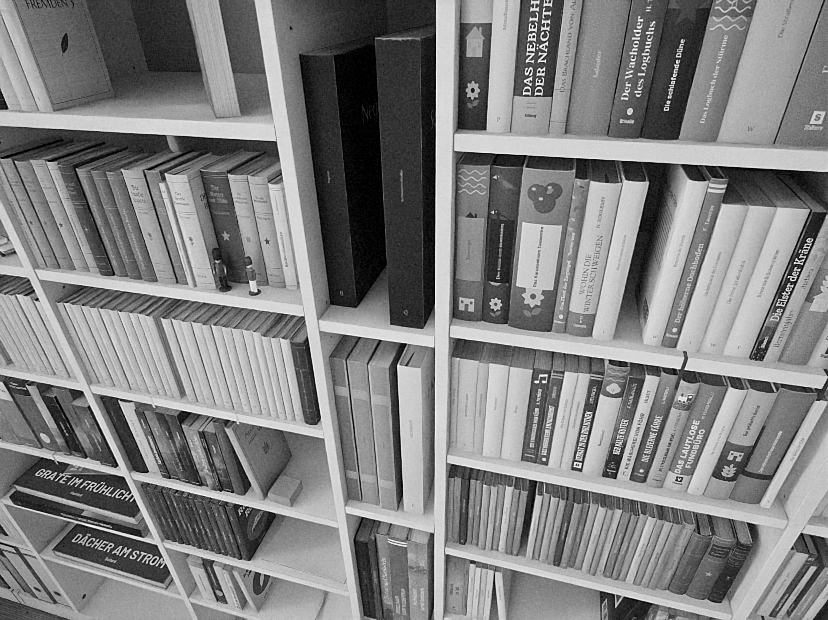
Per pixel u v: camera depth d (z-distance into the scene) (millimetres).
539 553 931
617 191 563
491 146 556
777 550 750
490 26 516
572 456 782
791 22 448
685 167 585
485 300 683
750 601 822
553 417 753
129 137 1010
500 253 639
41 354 990
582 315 650
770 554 759
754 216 538
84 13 721
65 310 905
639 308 707
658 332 636
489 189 609
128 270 812
